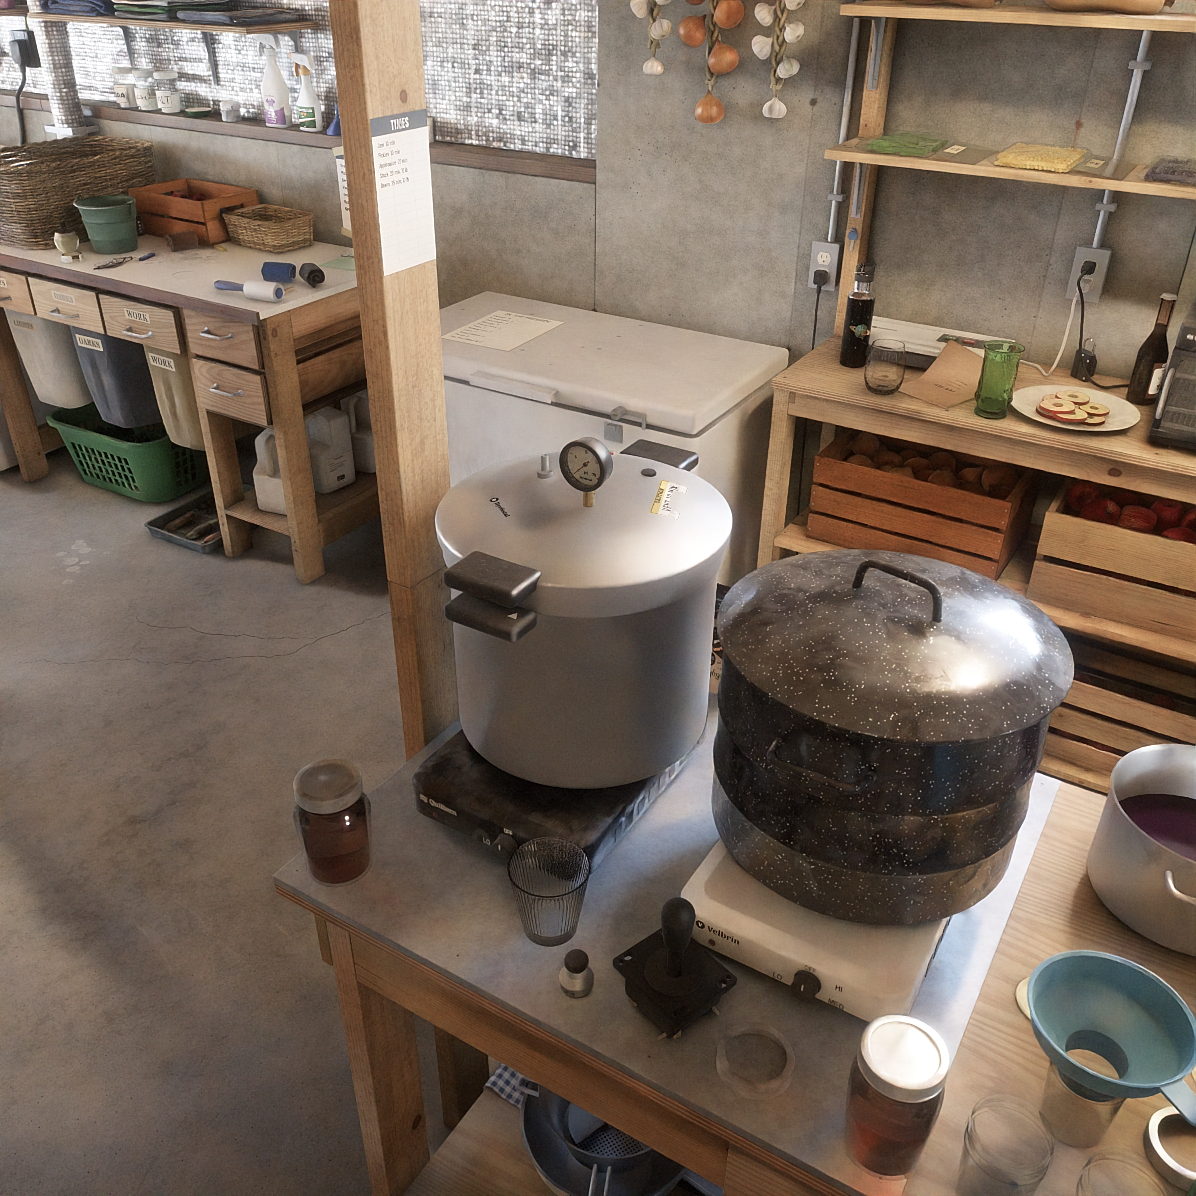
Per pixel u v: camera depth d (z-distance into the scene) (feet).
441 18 10.516
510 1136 5.501
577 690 3.878
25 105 13.722
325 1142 6.228
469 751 4.402
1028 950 3.861
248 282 10.083
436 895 4.056
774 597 3.644
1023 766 3.388
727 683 3.625
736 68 8.909
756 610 3.602
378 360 3.922
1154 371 7.778
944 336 8.466
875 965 3.513
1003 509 8.021
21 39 13.479
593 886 4.101
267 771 8.939
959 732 3.155
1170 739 8.617
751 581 3.831
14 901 7.733
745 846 3.726
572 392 8.654
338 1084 6.540
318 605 11.111
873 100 8.255
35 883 7.879
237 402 10.623
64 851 8.152
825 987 3.543
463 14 10.380
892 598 3.566
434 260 3.946
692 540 3.822
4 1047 6.732
